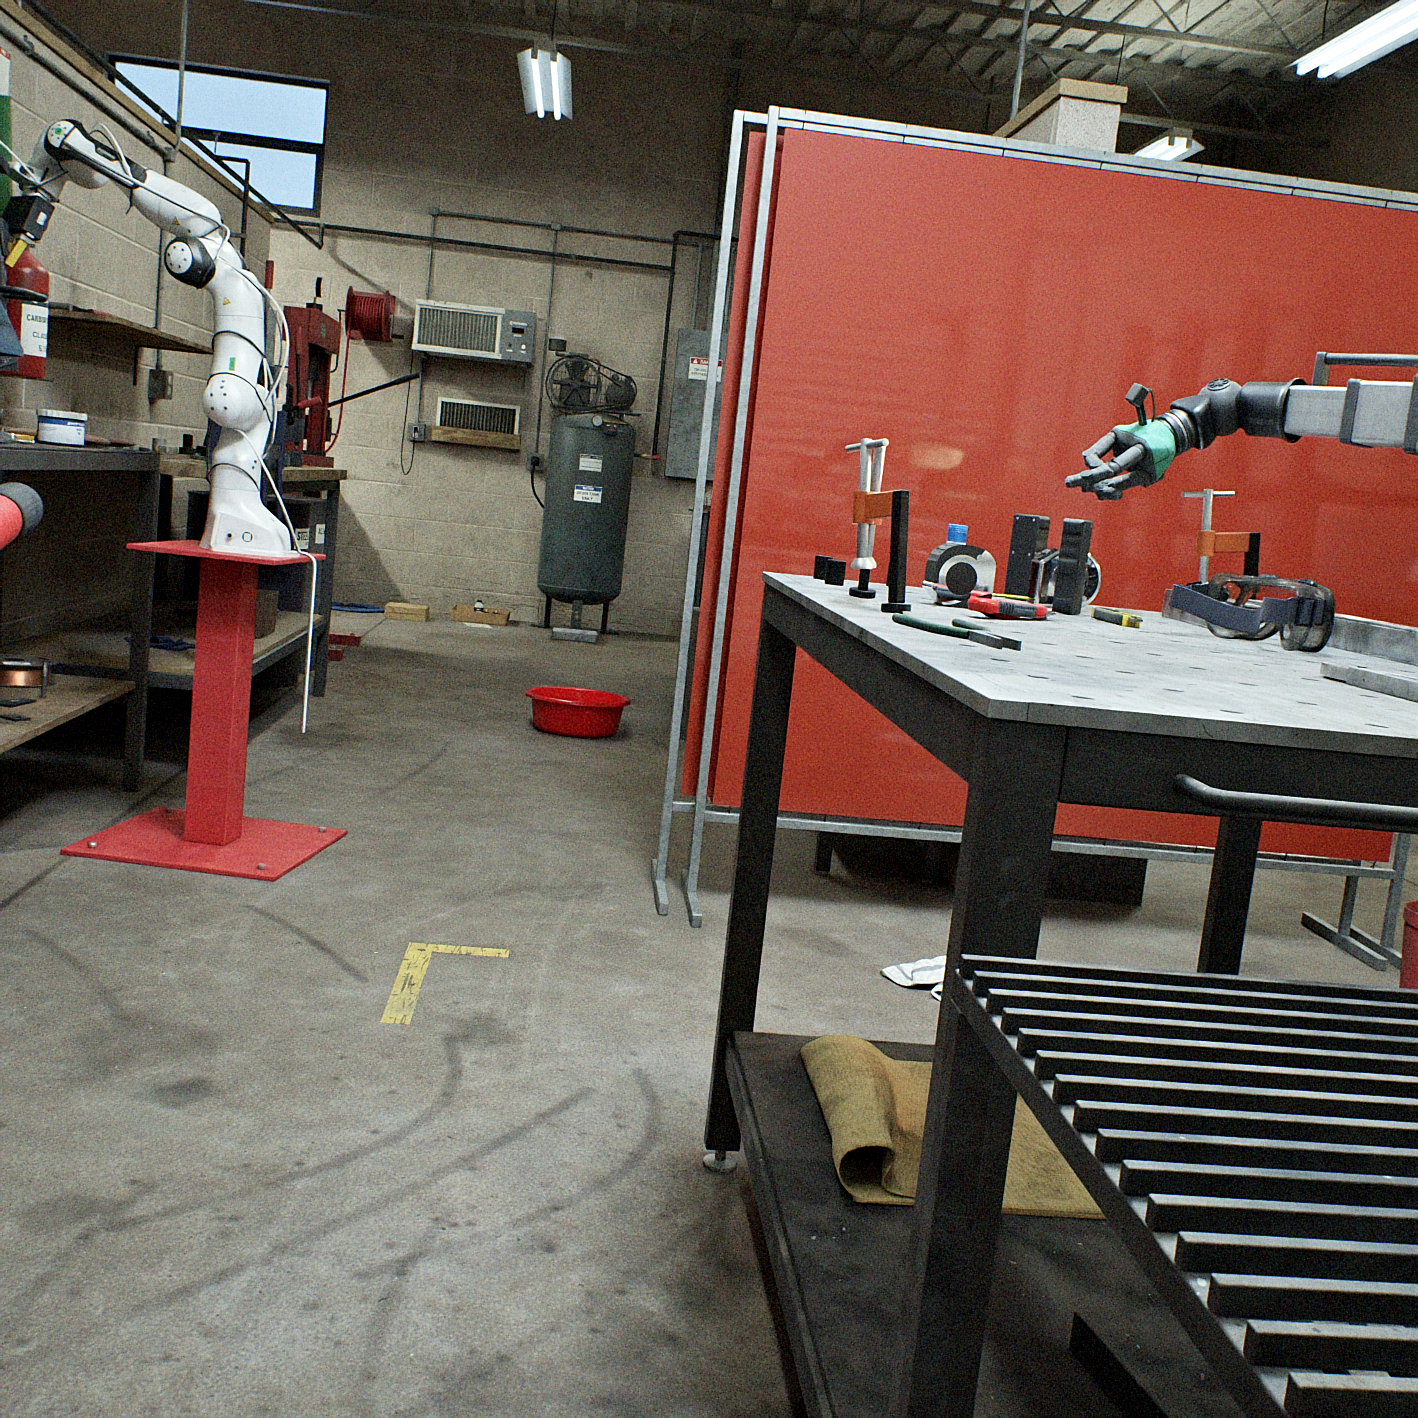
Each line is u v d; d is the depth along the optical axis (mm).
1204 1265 561
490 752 5248
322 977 2858
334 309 9407
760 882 2174
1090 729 964
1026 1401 1353
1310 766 981
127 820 3784
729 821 3605
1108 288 3520
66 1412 1532
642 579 9817
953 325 3499
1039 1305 1521
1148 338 3545
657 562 9811
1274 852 3754
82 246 4819
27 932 2930
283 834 3812
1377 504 3653
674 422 9572
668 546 9804
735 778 3602
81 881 3289
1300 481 3627
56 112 4488
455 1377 1660
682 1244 2003
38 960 2786
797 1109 1941
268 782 4426
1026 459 3559
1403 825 935
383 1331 1732
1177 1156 652
